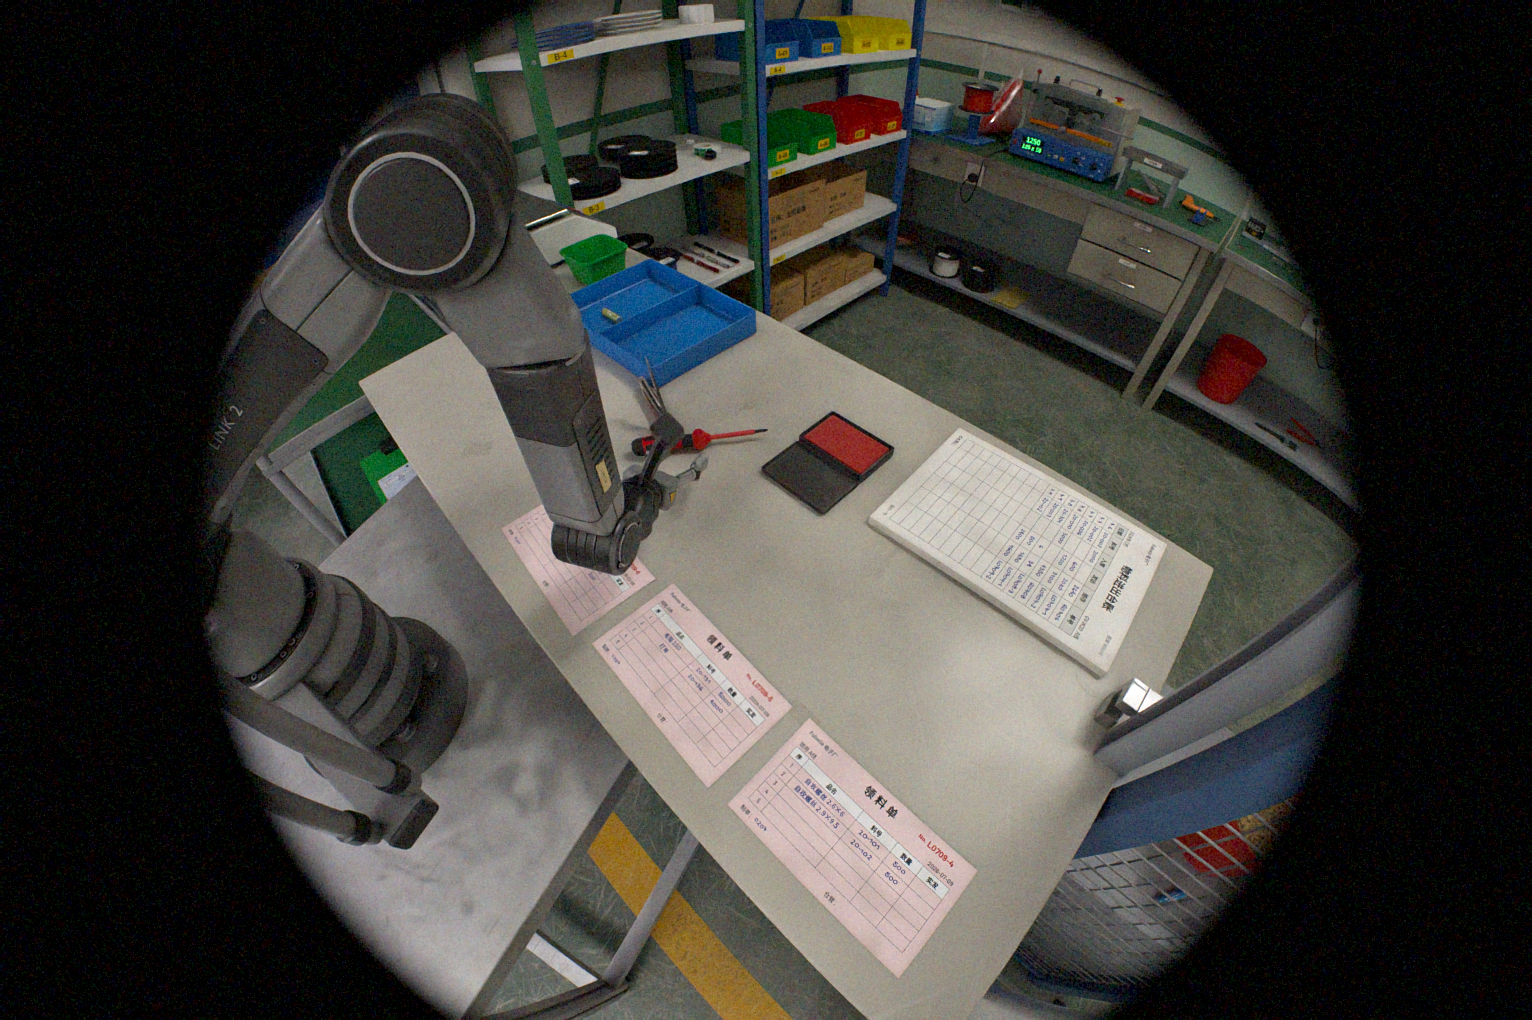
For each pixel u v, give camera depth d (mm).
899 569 572
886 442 672
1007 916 372
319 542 1717
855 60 1608
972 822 417
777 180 2088
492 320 248
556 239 984
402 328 1022
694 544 595
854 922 373
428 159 176
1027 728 464
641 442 663
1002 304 2342
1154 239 1685
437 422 734
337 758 266
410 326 1024
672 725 469
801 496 626
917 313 2560
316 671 394
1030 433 2018
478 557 585
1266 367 2055
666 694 487
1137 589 538
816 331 2459
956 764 446
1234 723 1300
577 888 1108
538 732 553
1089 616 519
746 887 390
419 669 516
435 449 699
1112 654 493
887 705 480
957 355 2338
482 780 519
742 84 1408
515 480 659
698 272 1816
